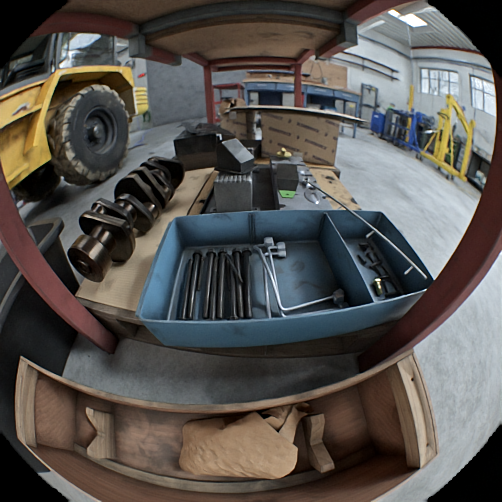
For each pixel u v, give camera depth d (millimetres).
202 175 822
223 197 517
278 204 494
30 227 348
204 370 384
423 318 192
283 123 839
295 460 169
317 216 417
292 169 598
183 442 232
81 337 406
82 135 971
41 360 227
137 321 329
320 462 166
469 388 170
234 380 368
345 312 231
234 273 384
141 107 1705
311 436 222
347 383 178
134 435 234
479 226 97
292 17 264
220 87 2545
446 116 1249
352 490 78
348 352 383
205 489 151
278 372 378
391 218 821
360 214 415
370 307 232
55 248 325
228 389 352
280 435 204
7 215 118
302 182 570
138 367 373
